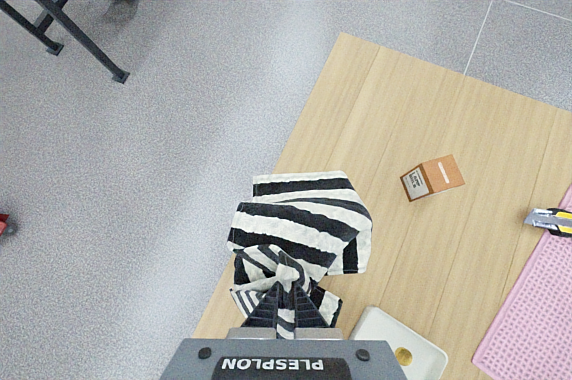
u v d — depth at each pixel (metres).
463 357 0.367
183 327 1.198
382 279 0.392
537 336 0.365
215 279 1.234
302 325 0.159
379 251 0.400
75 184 1.360
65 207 1.337
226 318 0.390
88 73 1.491
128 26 1.545
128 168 1.365
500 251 0.393
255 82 1.435
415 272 0.392
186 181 1.338
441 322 0.377
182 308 1.214
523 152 0.421
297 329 0.145
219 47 1.490
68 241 1.301
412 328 0.377
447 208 0.409
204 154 1.363
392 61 0.464
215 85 1.442
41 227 1.321
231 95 1.425
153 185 1.341
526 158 0.419
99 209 1.327
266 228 0.335
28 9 1.601
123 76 1.468
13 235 1.319
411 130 0.437
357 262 0.387
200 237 1.277
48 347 1.205
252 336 0.140
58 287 1.257
